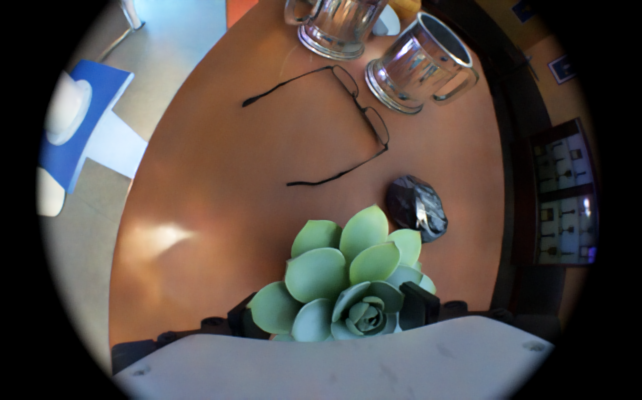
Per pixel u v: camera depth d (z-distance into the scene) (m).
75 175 0.148
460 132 0.308
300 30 0.237
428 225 0.201
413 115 0.265
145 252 0.146
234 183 0.187
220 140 0.189
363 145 0.235
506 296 1.889
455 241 0.258
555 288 1.246
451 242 0.255
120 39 0.695
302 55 0.236
